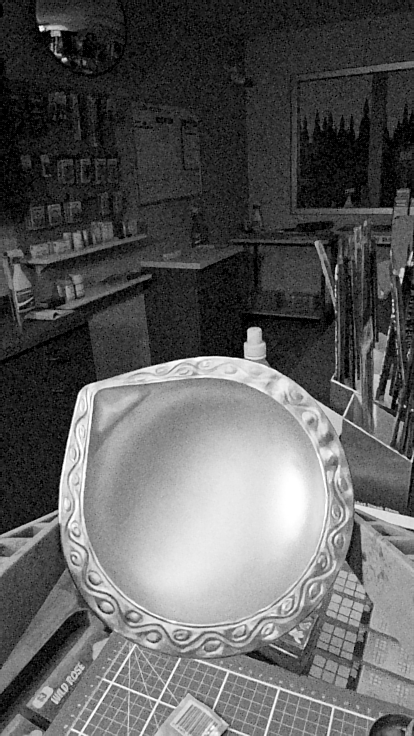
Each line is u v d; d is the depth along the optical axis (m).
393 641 0.531
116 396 0.160
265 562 0.147
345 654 0.516
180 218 3.509
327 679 0.492
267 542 0.151
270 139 4.272
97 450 0.153
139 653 0.488
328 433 0.149
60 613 1.737
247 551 0.152
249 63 4.123
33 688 0.516
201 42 3.472
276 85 4.092
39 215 2.231
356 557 0.143
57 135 2.367
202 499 0.163
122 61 2.740
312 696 0.438
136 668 0.473
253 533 0.155
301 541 0.145
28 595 0.117
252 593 0.141
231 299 3.491
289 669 0.461
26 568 0.116
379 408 0.747
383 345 1.104
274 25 3.722
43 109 2.270
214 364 0.161
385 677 0.495
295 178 4.321
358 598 0.583
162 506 0.160
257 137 4.315
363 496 0.716
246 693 0.444
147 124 3.003
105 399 0.159
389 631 0.542
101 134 2.646
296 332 4.463
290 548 0.147
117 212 2.786
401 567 0.109
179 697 0.444
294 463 0.157
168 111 3.189
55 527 0.139
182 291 3.067
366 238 0.987
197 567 0.150
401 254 2.239
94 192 2.620
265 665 0.469
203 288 3.088
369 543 0.131
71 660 0.528
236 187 4.282
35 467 1.944
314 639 0.481
